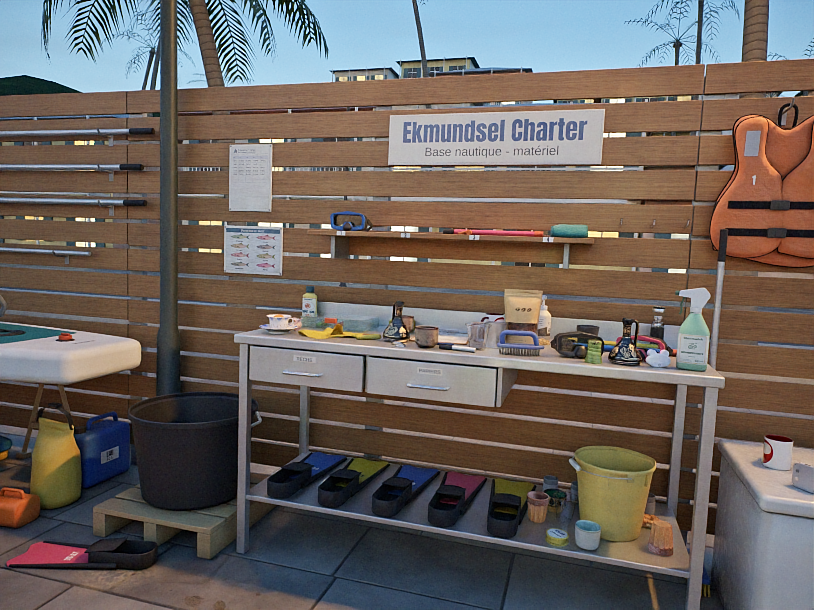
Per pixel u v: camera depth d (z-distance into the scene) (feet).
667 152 7.652
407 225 8.719
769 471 6.313
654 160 7.703
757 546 5.809
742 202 7.133
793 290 7.367
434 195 8.569
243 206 9.447
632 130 7.750
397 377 6.789
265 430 9.669
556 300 8.190
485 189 8.353
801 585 5.641
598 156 7.859
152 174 9.913
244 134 9.368
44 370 8.042
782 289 7.400
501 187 8.287
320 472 8.284
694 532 6.066
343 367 6.973
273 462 9.672
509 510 7.372
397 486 7.484
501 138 8.201
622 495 6.610
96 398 10.608
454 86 8.367
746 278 7.504
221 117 9.461
